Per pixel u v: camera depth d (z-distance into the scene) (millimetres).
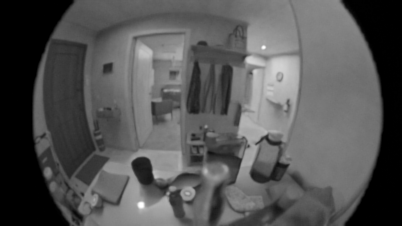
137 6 776
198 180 381
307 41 282
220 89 1713
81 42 618
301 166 355
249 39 2075
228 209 273
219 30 1421
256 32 1652
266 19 1106
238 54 1496
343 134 161
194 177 404
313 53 273
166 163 1640
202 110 1685
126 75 1380
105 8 452
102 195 183
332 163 188
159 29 1258
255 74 3986
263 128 3455
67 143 618
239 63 1613
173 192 199
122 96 1473
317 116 303
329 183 166
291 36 1309
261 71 3465
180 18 1263
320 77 268
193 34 1391
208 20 1340
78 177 604
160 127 3021
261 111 3604
